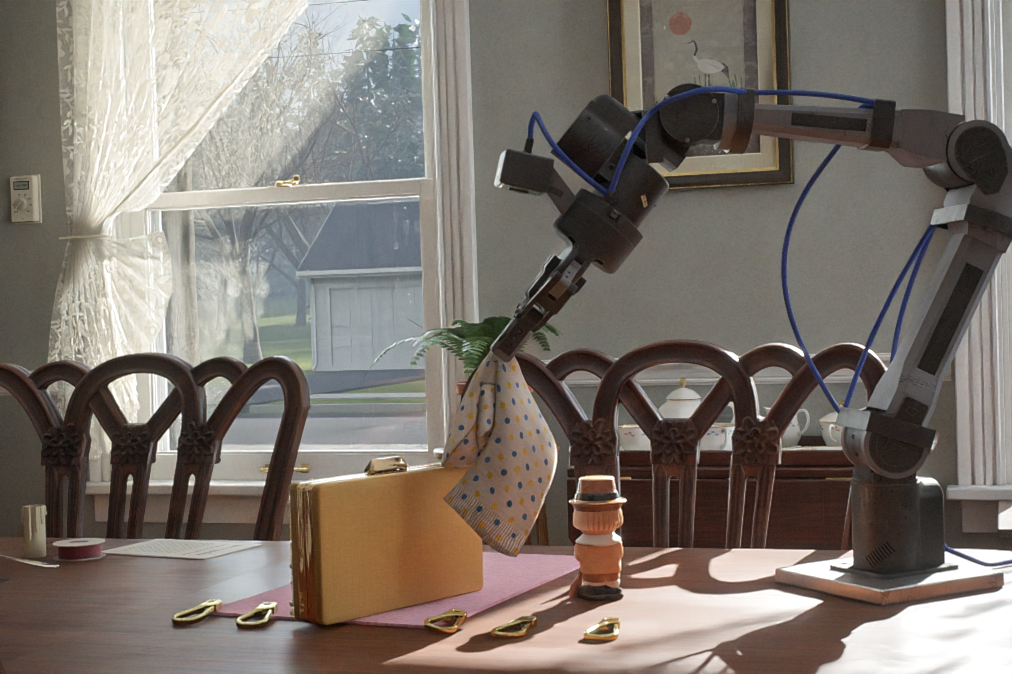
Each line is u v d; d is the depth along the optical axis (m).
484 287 3.779
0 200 4.181
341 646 1.302
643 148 1.490
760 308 3.580
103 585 1.637
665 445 1.909
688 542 1.875
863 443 1.455
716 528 3.100
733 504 1.873
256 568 1.715
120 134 4.082
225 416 2.106
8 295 4.183
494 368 1.473
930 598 1.426
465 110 3.755
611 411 1.937
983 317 3.419
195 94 3.866
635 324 3.669
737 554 1.707
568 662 1.217
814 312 3.544
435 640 1.314
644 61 3.629
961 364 3.428
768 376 3.573
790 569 1.517
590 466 1.928
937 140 1.453
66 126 3.965
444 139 3.783
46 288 4.147
